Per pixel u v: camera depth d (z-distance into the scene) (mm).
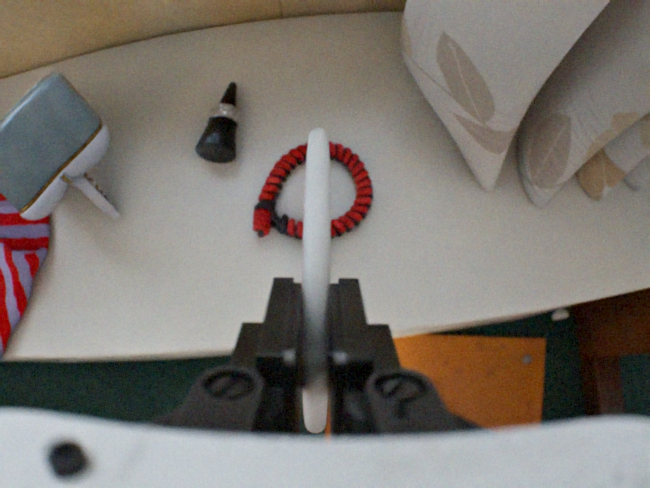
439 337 958
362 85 331
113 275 291
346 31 345
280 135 319
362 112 325
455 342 955
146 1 305
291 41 342
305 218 116
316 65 336
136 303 286
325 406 123
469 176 313
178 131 319
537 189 294
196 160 313
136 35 341
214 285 290
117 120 322
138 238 298
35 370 926
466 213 306
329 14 351
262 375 81
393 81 333
